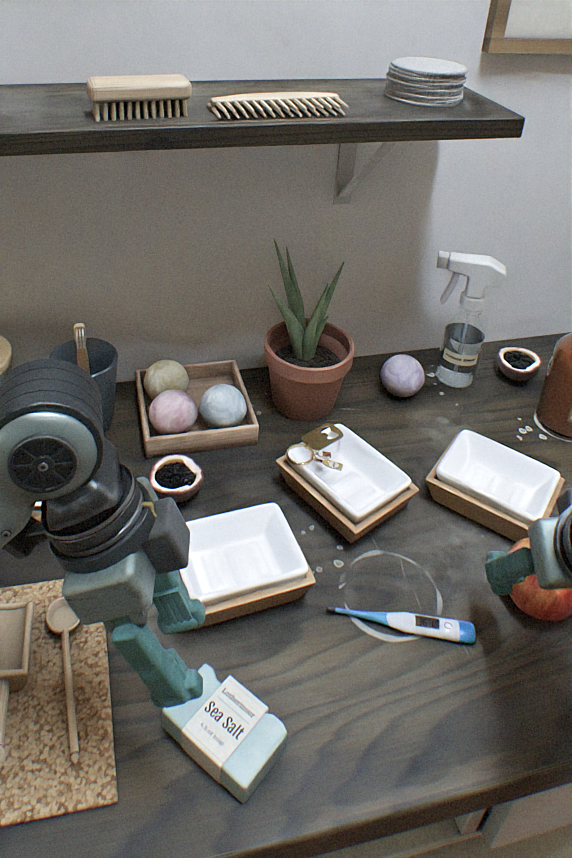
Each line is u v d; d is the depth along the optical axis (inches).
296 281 34.12
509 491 29.43
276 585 24.23
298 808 19.28
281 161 32.59
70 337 34.47
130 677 22.49
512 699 22.31
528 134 35.04
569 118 35.16
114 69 28.81
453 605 25.40
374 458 29.71
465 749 20.88
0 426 14.63
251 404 35.13
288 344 35.75
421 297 38.48
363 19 30.25
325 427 33.85
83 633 23.59
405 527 28.58
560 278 40.27
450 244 37.20
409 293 38.15
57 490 15.16
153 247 33.17
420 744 20.98
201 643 23.69
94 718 21.08
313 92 26.97
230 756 19.52
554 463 32.22
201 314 35.63
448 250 37.36
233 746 19.74
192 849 18.26
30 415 14.57
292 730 21.23
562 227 38.47
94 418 15.32
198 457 31.67
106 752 20.21
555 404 33.51
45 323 33.77
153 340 35.71
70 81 28.62
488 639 24.22
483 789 19.91
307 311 37.11
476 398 36.30
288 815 19.11
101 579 15.85
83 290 33.39
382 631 24.38
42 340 34.18
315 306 37.07
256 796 19.52
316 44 30.30
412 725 21.49
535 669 23.26
